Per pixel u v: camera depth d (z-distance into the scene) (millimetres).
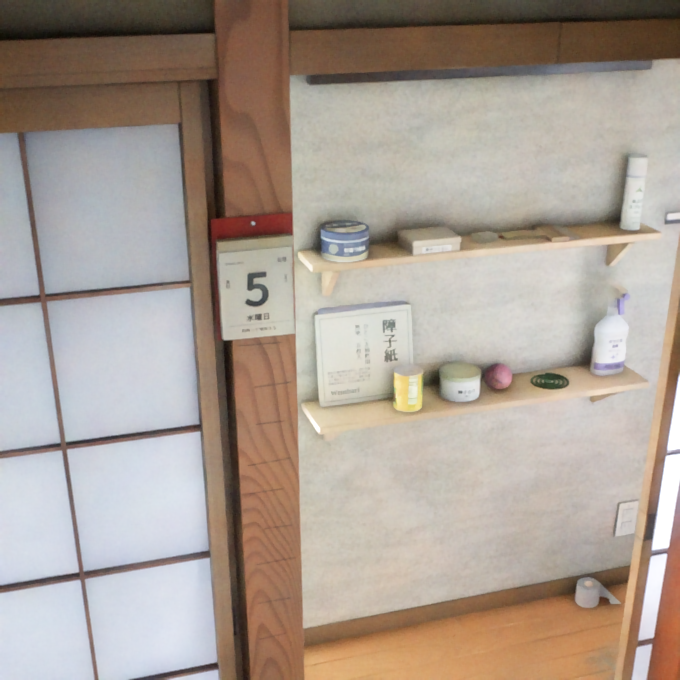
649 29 1692
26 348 1653
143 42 1464
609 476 3354
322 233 2609
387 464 3068
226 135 1556
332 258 2611
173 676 2004
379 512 3135
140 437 1765
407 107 2619
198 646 2011
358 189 2673
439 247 2674
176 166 1603
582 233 2841
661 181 2939
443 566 3303
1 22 1412
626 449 3327
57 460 1753
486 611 3428
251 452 1804
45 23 1429
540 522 3348
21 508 1770
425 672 3157
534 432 3184
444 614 3382
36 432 1720
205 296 1678
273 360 1741
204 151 1610
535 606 3453
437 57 1604
